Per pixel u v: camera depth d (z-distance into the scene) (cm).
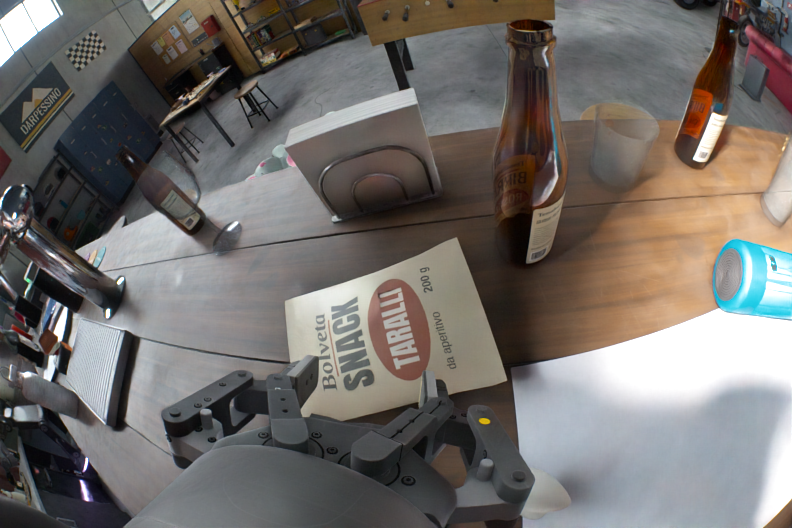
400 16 170.5
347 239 36.9
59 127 240.6
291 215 42.5
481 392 23.6
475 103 209.0
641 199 28.0
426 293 25.4
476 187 35.6
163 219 57.9
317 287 34.3
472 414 11.8
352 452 7.7
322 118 30.0
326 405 25.0
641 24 245.1
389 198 37.2
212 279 40.7
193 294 40.4
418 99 231.8
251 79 442.6
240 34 363.0
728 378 14.9
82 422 33.0
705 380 16.2
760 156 23.1
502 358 24.7
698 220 24.0
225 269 40.9
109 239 69.3
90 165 294.9
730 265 16.7
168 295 42.5
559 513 15.7
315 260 36.6
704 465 11.9
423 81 247.9
